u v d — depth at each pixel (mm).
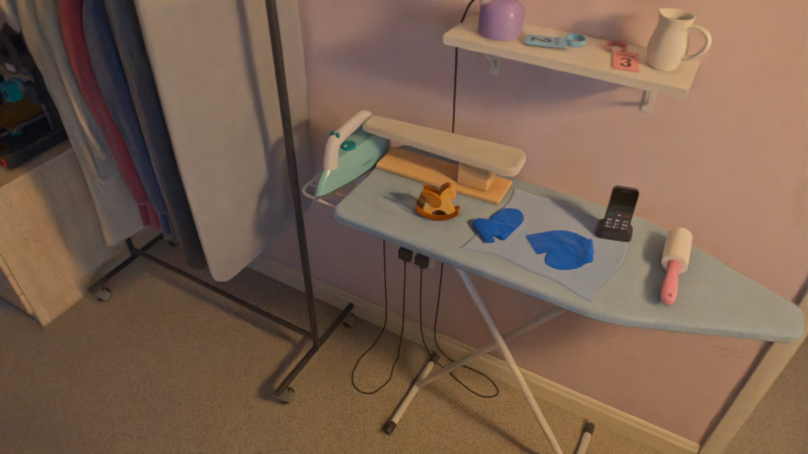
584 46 1197
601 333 1714
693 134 1248
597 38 1229
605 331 1701
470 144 1410
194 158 1406
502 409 1977
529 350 1919
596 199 1464
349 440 1892
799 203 1214
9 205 1972
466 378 2074
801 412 1954
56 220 2153
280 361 2133
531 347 1905
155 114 1380
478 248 1290
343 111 1732
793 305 1157
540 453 1854
